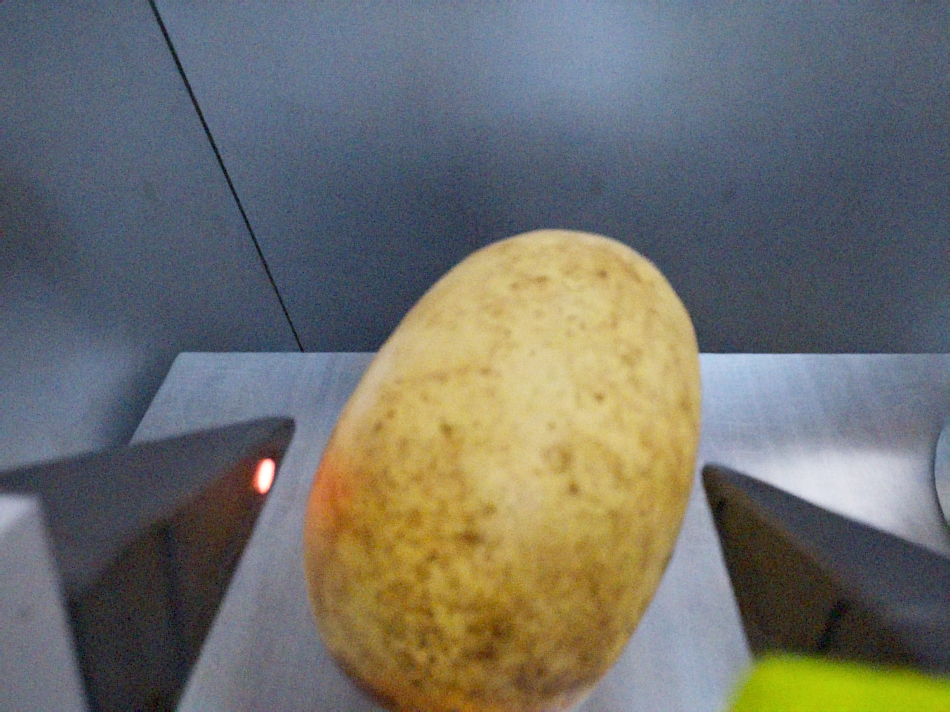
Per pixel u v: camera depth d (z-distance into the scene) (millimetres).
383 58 315
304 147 356
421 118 337
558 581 88
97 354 268
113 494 68
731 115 322
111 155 276
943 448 224
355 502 93
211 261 358
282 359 297
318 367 291
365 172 365
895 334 428
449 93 325
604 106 324
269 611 215
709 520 224
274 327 441
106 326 273
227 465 83
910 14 282
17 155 228
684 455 103
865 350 442
